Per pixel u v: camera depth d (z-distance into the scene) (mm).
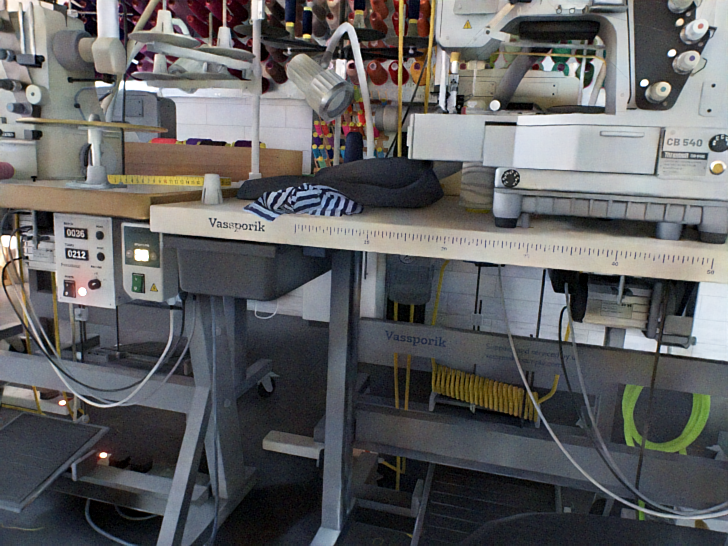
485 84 1420
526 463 1042
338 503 1057
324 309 2753
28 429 1369
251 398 1966
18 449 1300
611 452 998
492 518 1021
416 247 708
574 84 1369
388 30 2620
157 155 1392
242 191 933
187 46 1045
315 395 2018
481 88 1424
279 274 804
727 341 2497
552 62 2464
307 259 909
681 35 686
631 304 937
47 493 1369
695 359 922
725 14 679
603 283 953
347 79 2709
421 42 1430
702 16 681
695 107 704
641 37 703
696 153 659
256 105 1199
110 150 1082
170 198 868
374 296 2674
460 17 756
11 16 1003
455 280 2766
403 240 711
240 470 1323
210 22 1209
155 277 880
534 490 1084
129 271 891
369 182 934
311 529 1286
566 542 518
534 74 1395
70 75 1051
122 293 934
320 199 846
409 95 2647
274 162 1315
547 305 2672
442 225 729
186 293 986
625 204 699
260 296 798
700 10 681
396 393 1332
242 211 778
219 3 2694
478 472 1130
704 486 967
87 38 1010
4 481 1206
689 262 630
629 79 706
